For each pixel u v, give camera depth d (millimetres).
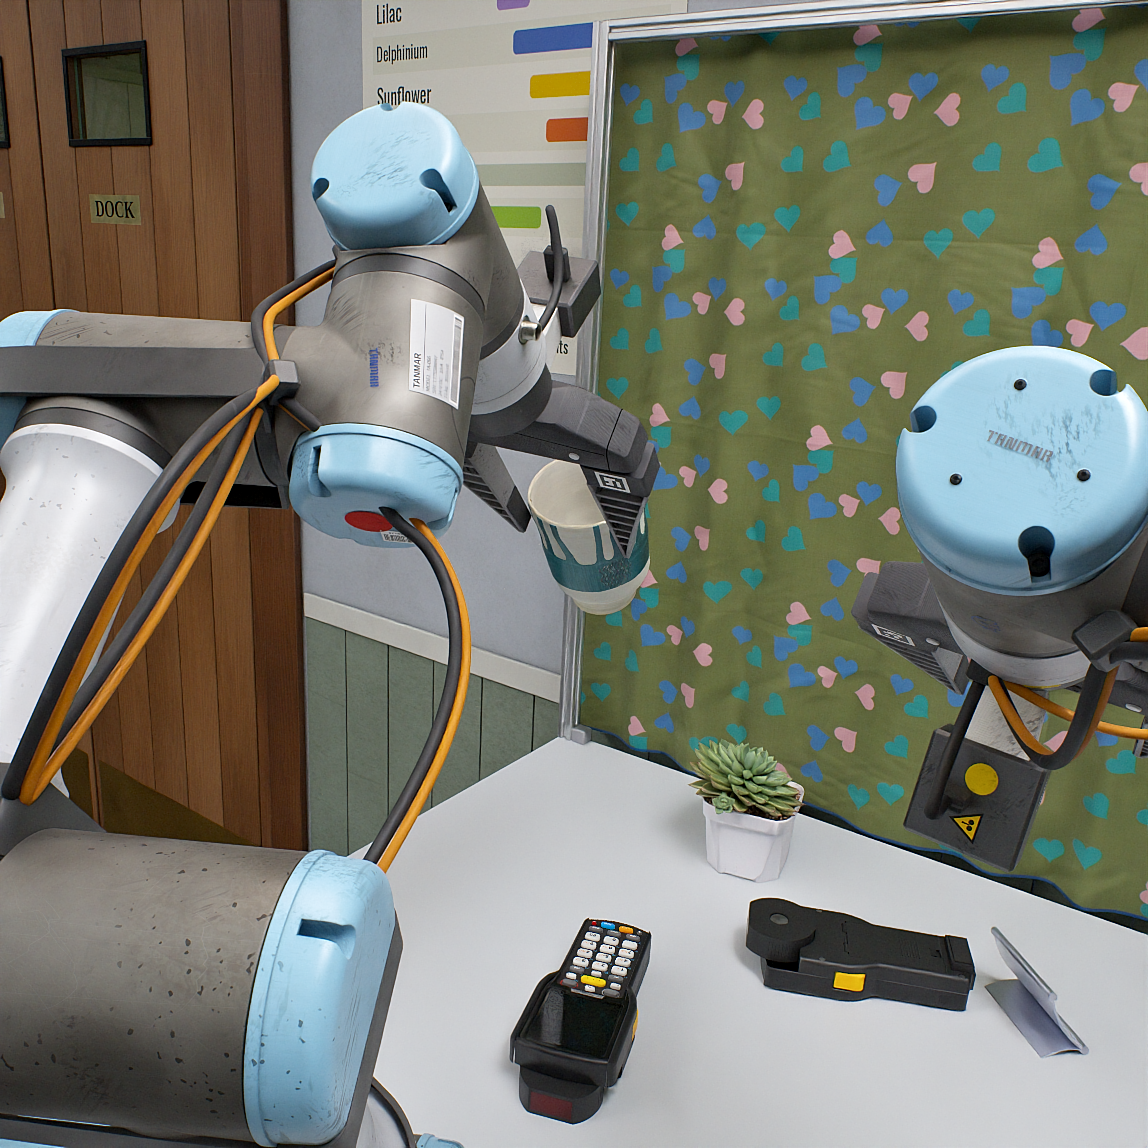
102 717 2359
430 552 388
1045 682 371
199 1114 268
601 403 551
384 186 399
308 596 1720
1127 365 940
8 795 292
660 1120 762
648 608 1275
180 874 285
